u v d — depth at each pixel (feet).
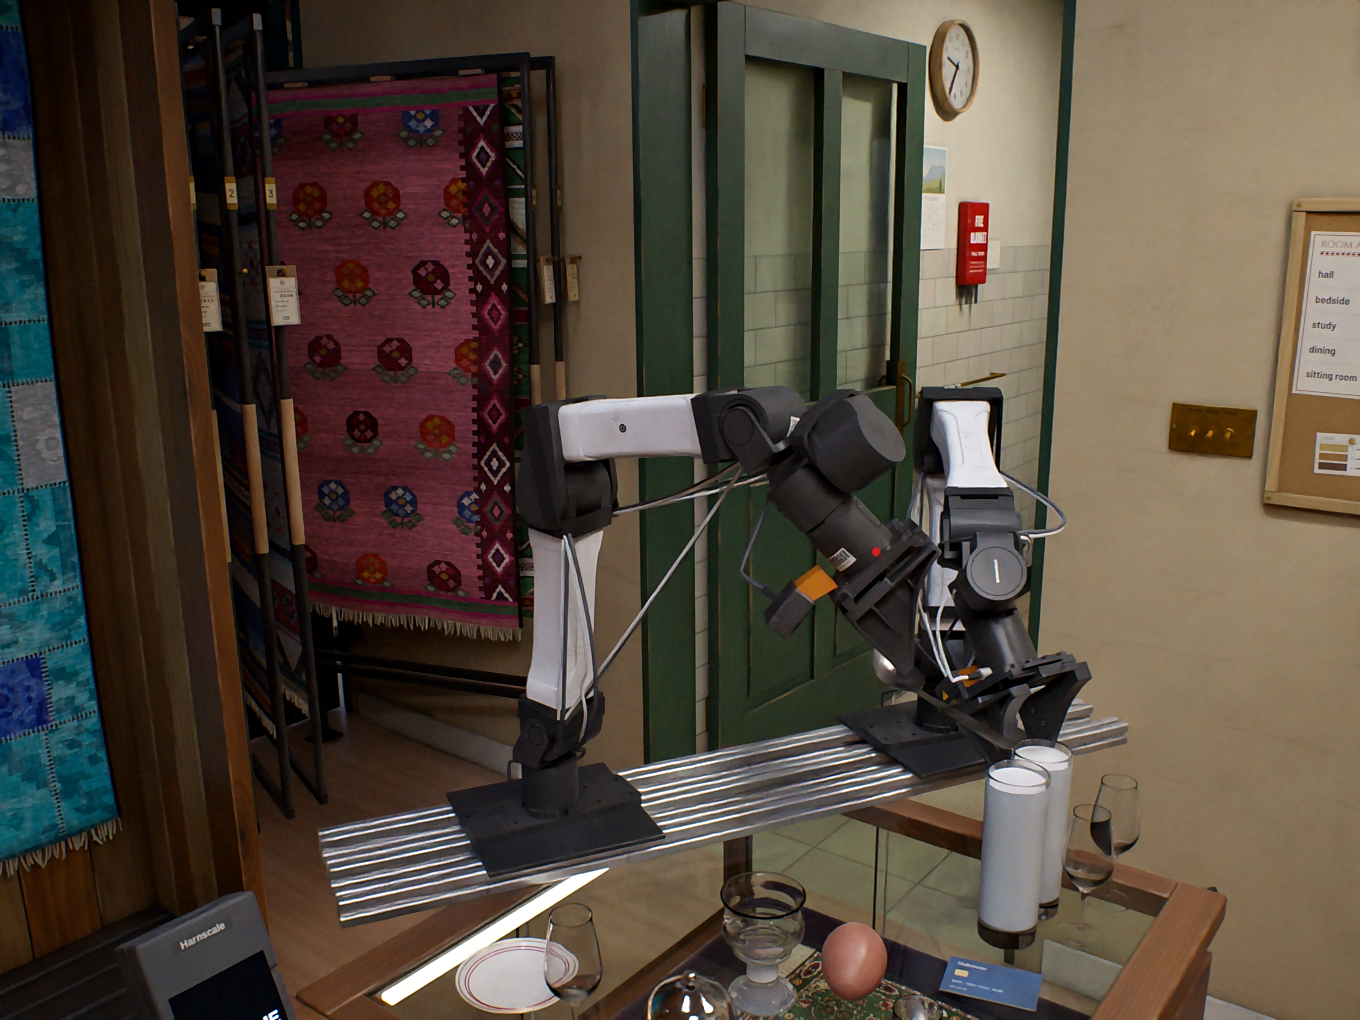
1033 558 7.654
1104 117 6.833
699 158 9.560
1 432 7.258
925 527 13.905
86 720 7.938
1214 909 3.831
